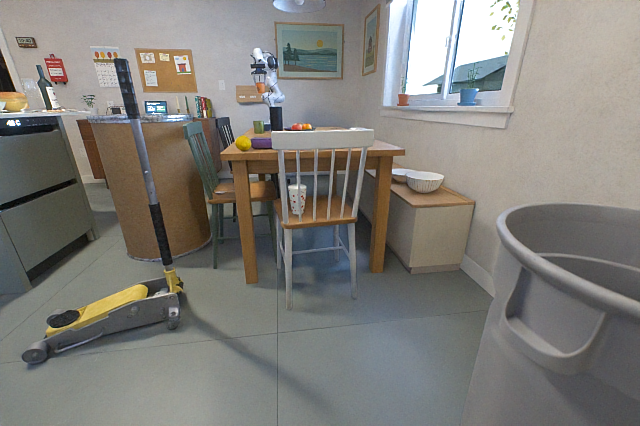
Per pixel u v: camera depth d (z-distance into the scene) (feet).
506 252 1.945
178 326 4.214
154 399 3.166
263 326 4.209
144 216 5.618
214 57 11.086
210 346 3.862
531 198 4.023
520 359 1.856
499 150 4.562
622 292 2.443
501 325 1.716
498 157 4.591
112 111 10.699
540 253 2.614
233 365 3.578
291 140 3.466
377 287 5.104
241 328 4.172
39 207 5.342
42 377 3.427
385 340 3.952
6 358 3.687
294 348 3.826
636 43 2.763
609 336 1.344
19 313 4.488
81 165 11.811
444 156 6.100
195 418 2.972
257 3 10.650
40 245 5.319
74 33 10.196
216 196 5.374
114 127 4.983
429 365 3.570
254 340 3.958
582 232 2.504
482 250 5.081
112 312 3.895
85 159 11.750
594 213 2.432
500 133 4.522
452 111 5.662
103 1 9.987
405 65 8.760
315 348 3.825
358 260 5.995
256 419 2.961
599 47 3.079
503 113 4.383
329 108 12.404
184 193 5.893
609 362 1.367
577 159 3.371
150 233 5.761
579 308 1.433
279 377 3.418
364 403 3.117
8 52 10.081
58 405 3.105
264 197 5.333
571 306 1.466
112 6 10.073
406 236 5.456
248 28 10.898
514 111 4.231
